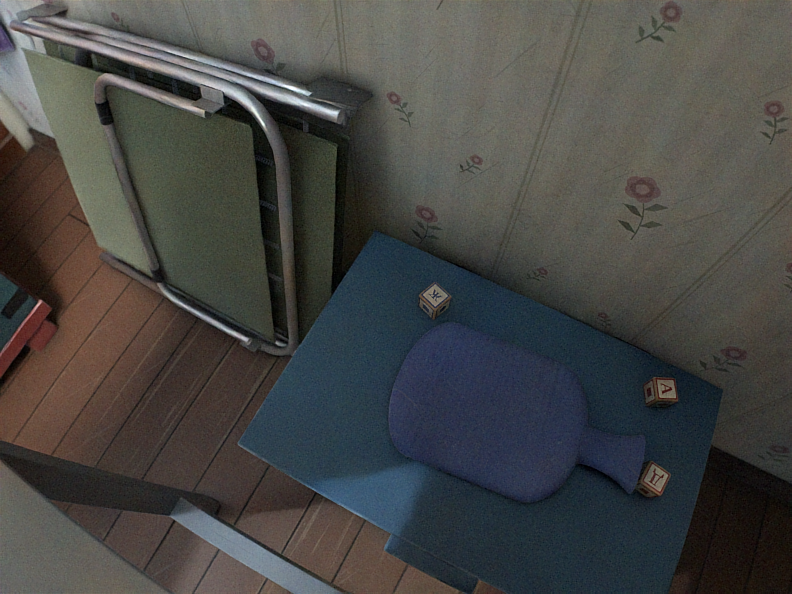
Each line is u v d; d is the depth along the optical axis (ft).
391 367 2.163
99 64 2.339
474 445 1.860
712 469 3.157
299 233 2.534
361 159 2.411
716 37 1.133
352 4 1.644
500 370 2.007
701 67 1.227
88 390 3.449
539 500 1.820
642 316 2.329
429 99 1.868
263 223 2.610
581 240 2.112
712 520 3.001
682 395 2.086
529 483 1.801
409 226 2.715
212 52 2.229
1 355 3.132
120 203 3.060
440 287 2.211
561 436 1.874
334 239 2.565
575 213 1.993
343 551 2.982
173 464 3.219
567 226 2.084
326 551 2.982
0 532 0.670
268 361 3.555
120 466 3.205
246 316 3.298
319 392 2.114
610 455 1.854
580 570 1.778
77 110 2.588
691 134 1.419
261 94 1.976
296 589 2.265
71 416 3.358
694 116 1.363
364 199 2.707
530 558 1.805
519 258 2.457
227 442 3.291
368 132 2.212
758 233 1.570
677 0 1.112
